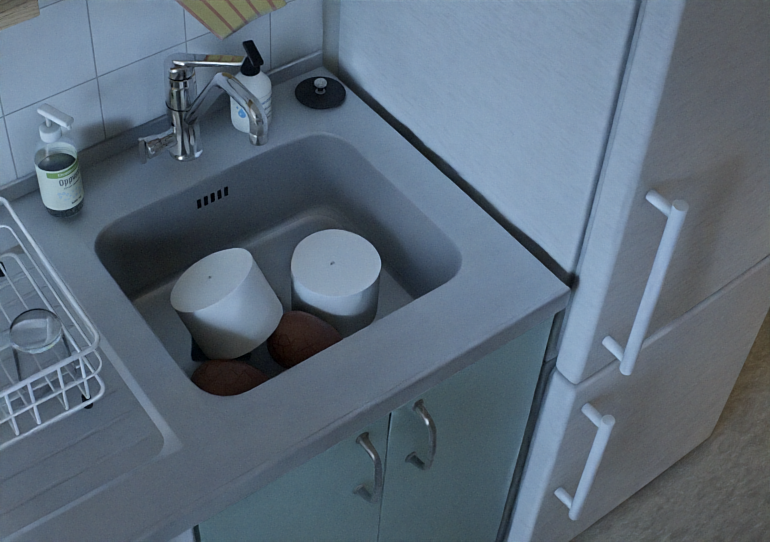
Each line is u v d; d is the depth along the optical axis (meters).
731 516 2.371
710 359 2.094
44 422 1.401
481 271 1.602
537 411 1.877
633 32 1.324
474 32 1.563
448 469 1.756
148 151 1.680
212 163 1.727
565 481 1.998
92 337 1.497
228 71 1.782
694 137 1.453
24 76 1.537
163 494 1.333
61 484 1.341
